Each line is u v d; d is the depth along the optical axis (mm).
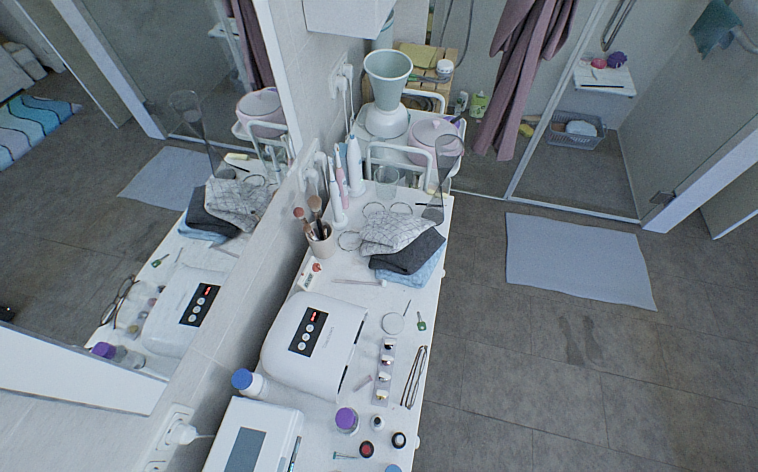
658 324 1618
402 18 1328
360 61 1232
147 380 456
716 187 1613
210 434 709
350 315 741
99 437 434
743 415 1399
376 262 882
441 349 1531
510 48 1268
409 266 836
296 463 660
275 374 692
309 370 677
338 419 600
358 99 1307
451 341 1553
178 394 576
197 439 664
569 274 1759
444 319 1612
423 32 1352
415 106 1465
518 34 1218
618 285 1728
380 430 685
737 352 1548
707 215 1969
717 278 1768
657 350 1546
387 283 887
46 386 325
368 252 896
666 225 1881
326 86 956
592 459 1301
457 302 1664
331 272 902
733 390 1454
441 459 1292
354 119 1308
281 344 700
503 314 1632
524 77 1261
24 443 345
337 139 1150
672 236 1920
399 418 707
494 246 1858
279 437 590
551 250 1843
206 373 648
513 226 1927
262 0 537
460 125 1219
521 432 1349
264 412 611
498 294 1693
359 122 1217
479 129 1527
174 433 552
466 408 1395
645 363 1512
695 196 1682
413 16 1312
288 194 851
